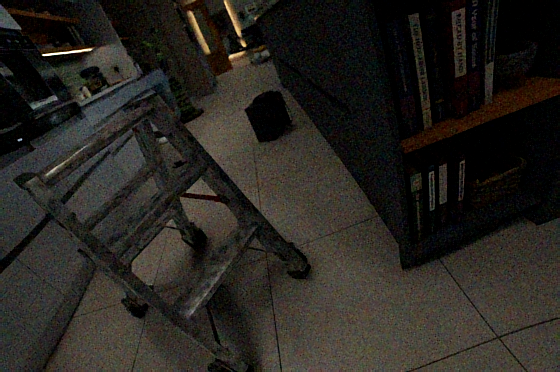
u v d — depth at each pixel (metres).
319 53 0.867
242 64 7.270
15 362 0.940
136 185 0.911
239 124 2.775
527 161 0.715
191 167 0.825
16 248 1.124
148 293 0.616
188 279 1.216
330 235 1.126
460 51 0.485
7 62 1.483
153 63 4.309
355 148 0.931
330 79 0.878
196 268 1.259
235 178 1.843
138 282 0.608
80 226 0.554
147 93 3.160
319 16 0.682
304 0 0.744
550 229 0.752
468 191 0.740
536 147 0.668
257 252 1.203
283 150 1.917
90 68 2.643
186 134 0.782
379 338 0.722
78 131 1.760
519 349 0.563
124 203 2.138
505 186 0.725
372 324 0.765
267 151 1.999
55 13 2.565
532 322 0.593
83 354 1.044
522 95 0.549
